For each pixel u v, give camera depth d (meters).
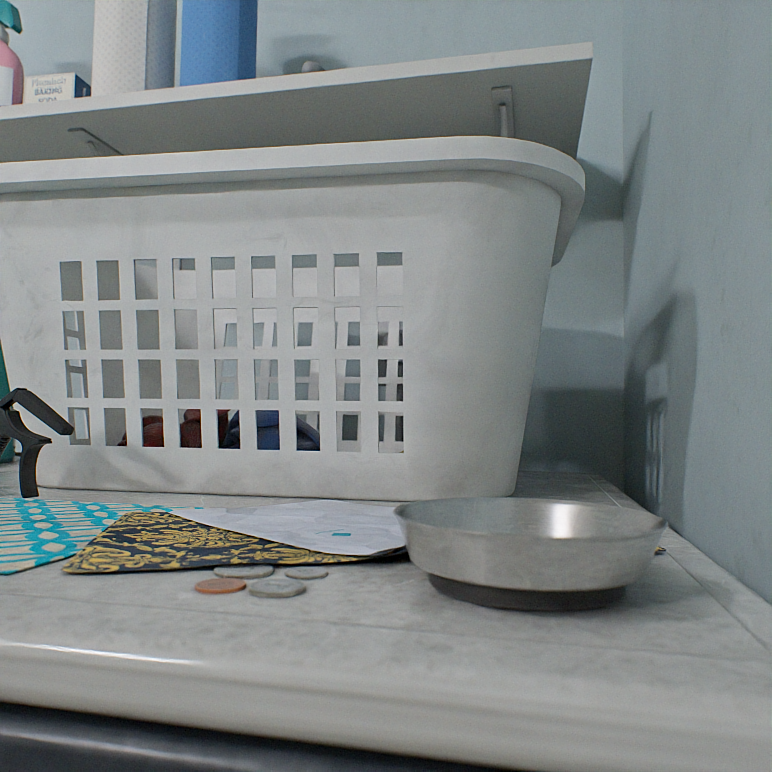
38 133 0.895
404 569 0.275
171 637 0.185
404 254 0.487
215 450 0.528
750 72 0.398
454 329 0.487
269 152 0.480
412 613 0.212
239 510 0.423
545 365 0.975
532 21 1.009
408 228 0.484
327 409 0.508
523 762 0.156
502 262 0.488
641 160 0.801
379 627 0.197
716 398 0.468
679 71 0.593
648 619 0.209
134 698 0.179
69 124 0.865
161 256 0.520
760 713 0.147
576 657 0.174
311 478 0.516
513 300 0.499
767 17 0.369
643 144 0.787
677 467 0.594
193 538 0.331
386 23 1.062
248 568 0.264
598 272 0.966
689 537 0.547
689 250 0.552
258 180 0.500
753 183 0.391
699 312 0.517
